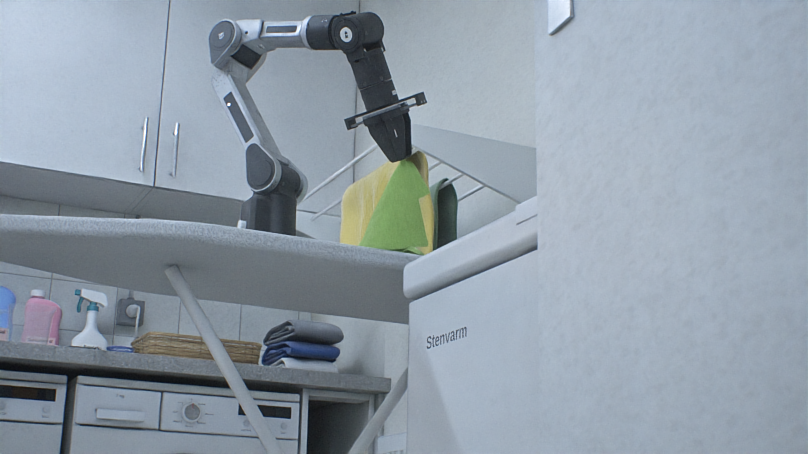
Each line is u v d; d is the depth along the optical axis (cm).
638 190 85.2
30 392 277.7
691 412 75.5
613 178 88.9
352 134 364.0
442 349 153.4
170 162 334.3
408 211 182.4
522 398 133.4
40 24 327.0
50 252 167.0
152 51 340.4
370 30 182.4
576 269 93.0
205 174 338.3
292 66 360.4
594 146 92.5
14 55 321.4
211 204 345.9
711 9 78.7
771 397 67.9
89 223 158.2
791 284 67.4
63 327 341.7
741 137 73.7
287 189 182.7
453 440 147.1
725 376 72.4
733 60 75.6
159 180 331.4
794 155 68.5
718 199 75.4
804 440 64.8
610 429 85.0
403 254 172.9
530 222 136.6
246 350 335.6
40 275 342.4
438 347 154.6
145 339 327.8
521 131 269.0
